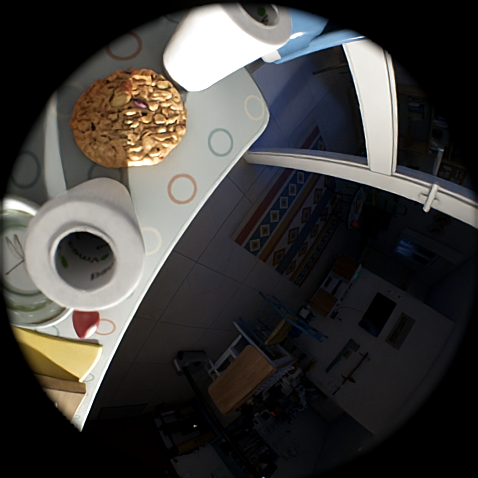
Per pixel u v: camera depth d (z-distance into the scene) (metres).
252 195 1.271
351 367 2.341
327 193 1.957
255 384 1.260
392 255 4.256
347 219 1.635
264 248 1.625
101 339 0.126
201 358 1.596
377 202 2.468
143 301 1.070
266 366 1.293
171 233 0.135
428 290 3.584
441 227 1.985
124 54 0.054
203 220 1.114
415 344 1.822
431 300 2.998
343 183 2.160
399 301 2.304
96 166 0.080
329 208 2.150
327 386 2.408
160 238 0.131
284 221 1.639
